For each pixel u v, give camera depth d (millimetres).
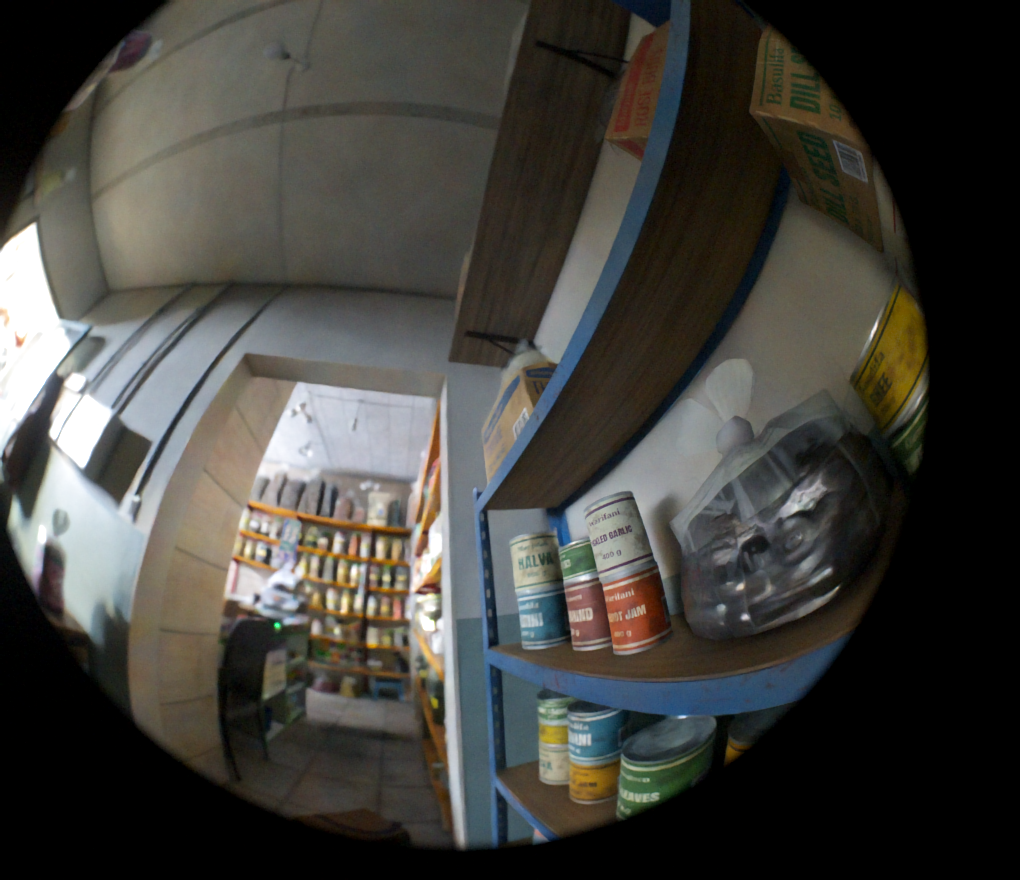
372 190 1156
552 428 408
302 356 1021
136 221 835
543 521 699
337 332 1181
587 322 276
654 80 124
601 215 578
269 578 2341
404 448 3297
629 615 181
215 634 448
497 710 285
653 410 398
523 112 477
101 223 640
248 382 1014
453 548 608
